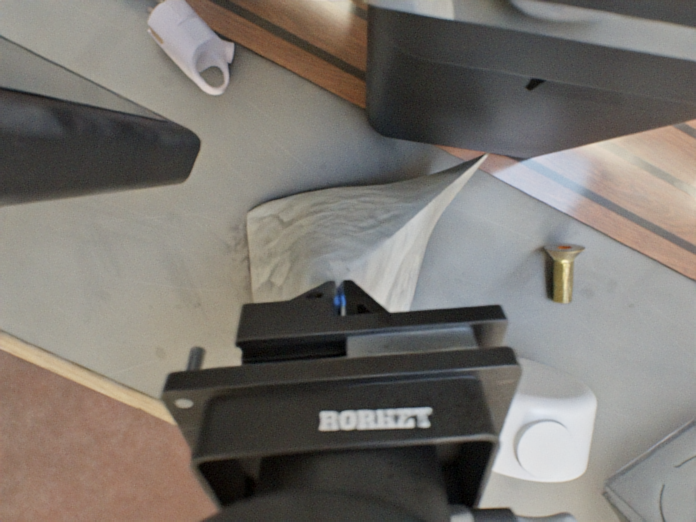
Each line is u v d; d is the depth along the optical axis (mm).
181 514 1341
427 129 298
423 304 375
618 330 385
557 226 374
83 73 346
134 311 365
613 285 381
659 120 202
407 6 92
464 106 226
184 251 362
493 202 370
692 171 372
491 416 118
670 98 143
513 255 375
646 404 393
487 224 372
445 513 115
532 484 395
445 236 371
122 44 345
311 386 125
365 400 121
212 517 54
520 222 373
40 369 1281
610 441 395
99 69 346
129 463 1319
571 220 374
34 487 1313
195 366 135
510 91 191
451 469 164
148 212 358
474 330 138
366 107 327
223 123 354
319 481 109
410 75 189
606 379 389
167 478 1329
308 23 347
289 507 54
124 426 1308
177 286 364
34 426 1296
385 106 258
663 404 394
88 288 361
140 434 1313
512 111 223
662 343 388
